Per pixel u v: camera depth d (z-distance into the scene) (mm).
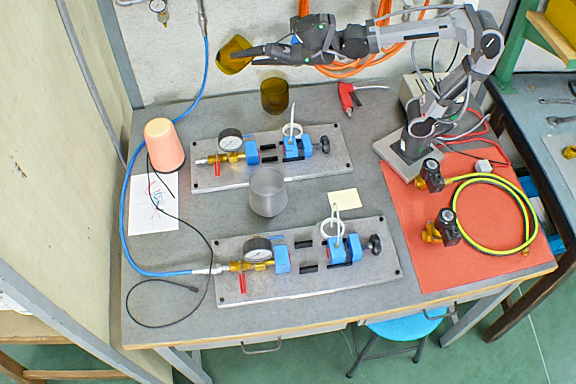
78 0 924
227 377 1534
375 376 1534
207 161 1075
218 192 1054
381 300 894
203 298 884
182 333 850
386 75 1329
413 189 1056
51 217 721
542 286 1227
